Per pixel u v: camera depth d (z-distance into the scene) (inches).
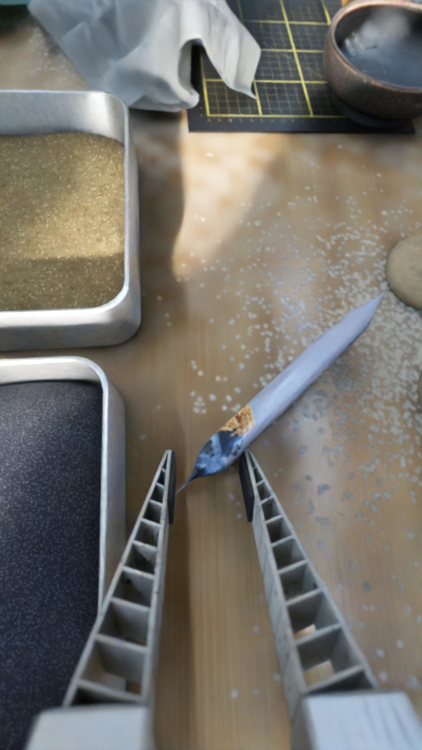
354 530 7.52
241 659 6.59
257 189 10.75
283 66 12.78
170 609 6.79
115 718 2.80
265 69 12.64
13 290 7.72
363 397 8.58
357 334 6.82
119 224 8.81
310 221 10.45
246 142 11.43
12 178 8.94
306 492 7.73
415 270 8.94
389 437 8.30
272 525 4.91
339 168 11.31
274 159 11.25
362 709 2.87
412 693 6.59
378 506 7.73
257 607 6.90
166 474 5.74
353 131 11.82
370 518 7.63
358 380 8.76
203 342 8.82
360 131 11.84
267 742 6.20
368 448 8.17
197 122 11.43
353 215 10.65
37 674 5.55
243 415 6.07
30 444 6.65
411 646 6.86
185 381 8.43
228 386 8.46
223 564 7.12
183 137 11.30
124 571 4.14
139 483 7.55
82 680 3.12
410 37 12.05
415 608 7.09
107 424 6.02
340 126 11.86
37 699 5.42
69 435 6.72
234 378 8.54
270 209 10.50
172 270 9.50
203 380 8.47
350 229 10.45
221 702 6.35
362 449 8.15
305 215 10.52
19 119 9.35
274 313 9.26
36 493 6.30
